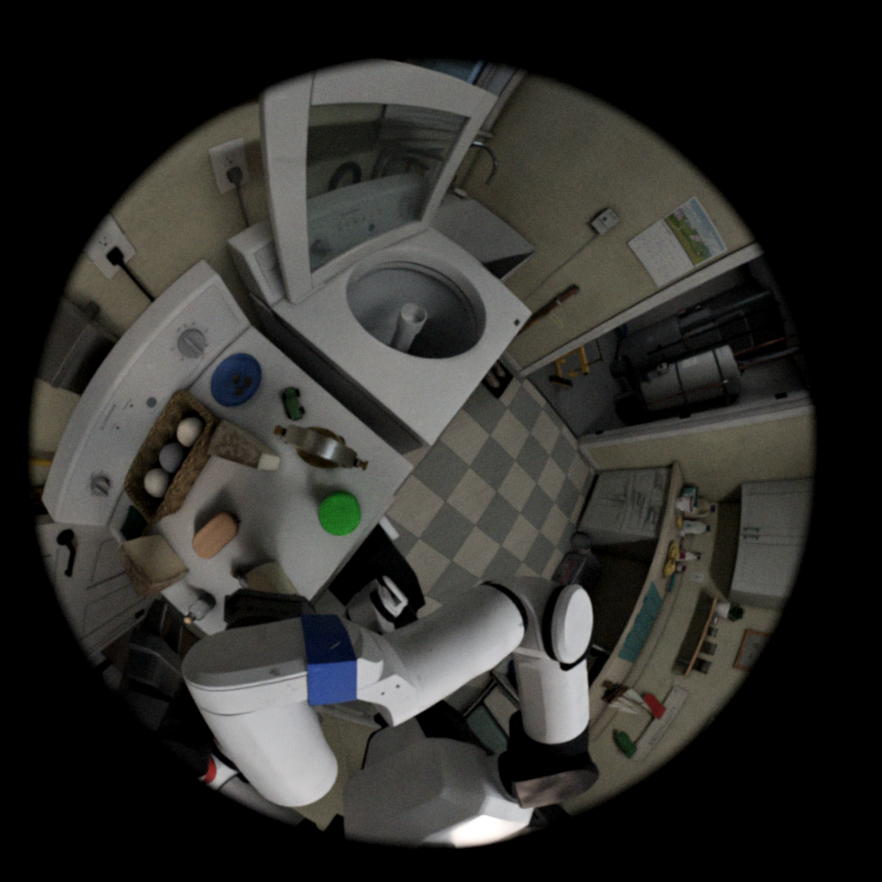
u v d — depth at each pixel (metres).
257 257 0.321
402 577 1.210
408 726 0.249
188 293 0.253
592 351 2.376
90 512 0.194
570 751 0.104
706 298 1.407
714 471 0.971
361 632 0.115
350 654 0.089
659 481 1.340
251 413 0.423
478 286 0.658
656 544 1.162
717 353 1.137
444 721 0.258
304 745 0.058
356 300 0.788
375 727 1.061
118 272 0.138
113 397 0.202
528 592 0.178
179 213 0.170
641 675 0.799
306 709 0.078
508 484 1.698
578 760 0.092
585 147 0.331
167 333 0.256
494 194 0.774
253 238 0.294
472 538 1.557
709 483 1.059
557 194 0.608
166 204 0.129
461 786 0.107
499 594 0.172
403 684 0.094
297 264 0.361
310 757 0.054
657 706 0.503
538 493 1.792
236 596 0.194
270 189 0.171
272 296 0.426
